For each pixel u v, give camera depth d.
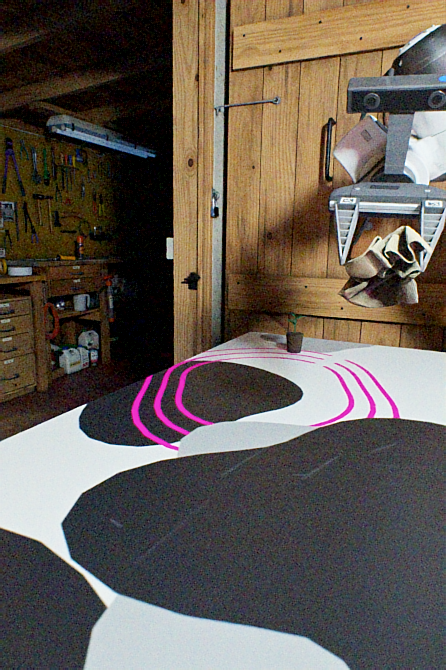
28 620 0.289
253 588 0.320
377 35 1.251
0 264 3.419
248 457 0.514
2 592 0.312
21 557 0.346
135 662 0.262
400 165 0.547
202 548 0.360
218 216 1.564
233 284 1.560
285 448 0.538
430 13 1.192
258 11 1.390
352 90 0.514
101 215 4.700
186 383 0.775
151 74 3.207
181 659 0.264
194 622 0.290
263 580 0.327
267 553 0.356
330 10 1.289
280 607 0.303
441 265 1.306
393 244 0.399
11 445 0.533
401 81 0.502
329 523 0.395
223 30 1.486
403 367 0.900
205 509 0.413
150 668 0.258
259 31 1.378
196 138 1.508
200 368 0.868
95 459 0.502
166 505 0.418
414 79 0.500
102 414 0.632
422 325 1.354
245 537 0.375
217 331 1.678
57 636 0.278
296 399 0.706
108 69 2.946
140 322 5.338
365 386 0.776
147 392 0.726
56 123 3.426
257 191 1.490
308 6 1.330
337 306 1.427
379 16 1.242
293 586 0.322
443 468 0.496
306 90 1.373
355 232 1.387
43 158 3.975
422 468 0.495
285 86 1.396
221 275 1.660
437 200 0.515
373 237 1.317
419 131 0.619
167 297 5.047
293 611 0.300
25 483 0.451
